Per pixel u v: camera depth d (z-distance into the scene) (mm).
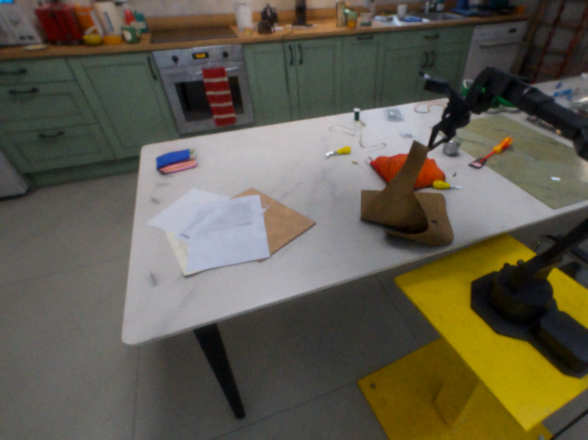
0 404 1321
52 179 2513
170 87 2365
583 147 526
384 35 2723
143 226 956
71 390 1355
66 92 2189
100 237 2078
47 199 2401
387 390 1333
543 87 1897
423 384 1351
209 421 1260
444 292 859
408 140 1380
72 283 1790
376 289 1747
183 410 1291
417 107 1673
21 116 2190
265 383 1369
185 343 1511
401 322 1591
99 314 1636
